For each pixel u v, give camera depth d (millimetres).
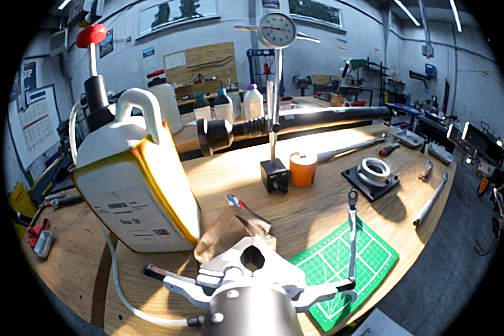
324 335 73
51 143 458
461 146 81
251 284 64
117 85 1936
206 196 331
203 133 346
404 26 2395
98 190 108
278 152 485
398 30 2684
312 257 185
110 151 104
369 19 2439
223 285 69
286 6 2105
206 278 79
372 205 249
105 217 126
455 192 722
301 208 280
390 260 135
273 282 71
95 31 50
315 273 160
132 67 1910
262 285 64
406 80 3715
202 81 2475
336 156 432
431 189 219
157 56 2021
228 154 502
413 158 359
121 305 75
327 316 97
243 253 130
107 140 102
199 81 2462
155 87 490
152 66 2082
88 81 77
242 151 512
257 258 136
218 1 1777
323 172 372
